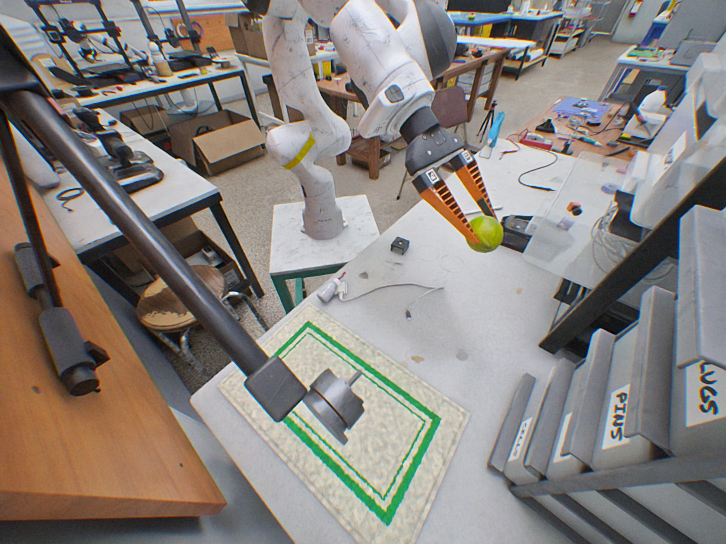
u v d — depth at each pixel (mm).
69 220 914
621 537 319
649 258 371
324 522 405
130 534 278
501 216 919
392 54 366
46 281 323
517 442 426
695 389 205
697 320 166
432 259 780
